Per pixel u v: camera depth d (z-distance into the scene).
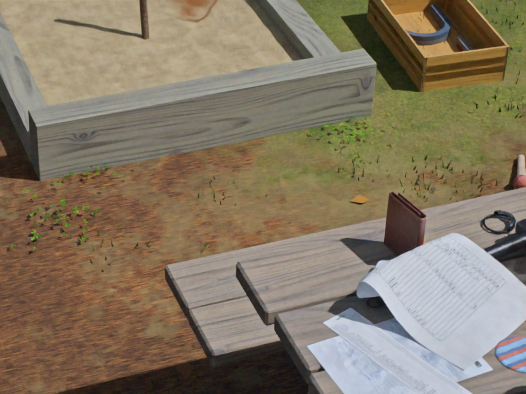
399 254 2.433
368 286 2.303
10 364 3.300
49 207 3.791
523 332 2.283
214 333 2.745
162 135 3.938
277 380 3.259
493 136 4.070
